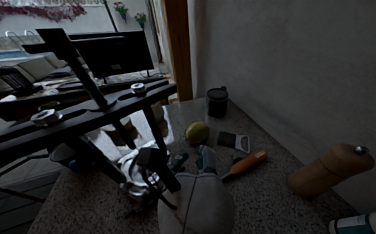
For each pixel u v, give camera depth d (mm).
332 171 201
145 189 272
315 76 263
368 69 195
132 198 282
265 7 331
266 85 391
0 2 5148
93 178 323
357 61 204
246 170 326
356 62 205
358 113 217
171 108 576
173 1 636
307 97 288
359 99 212
